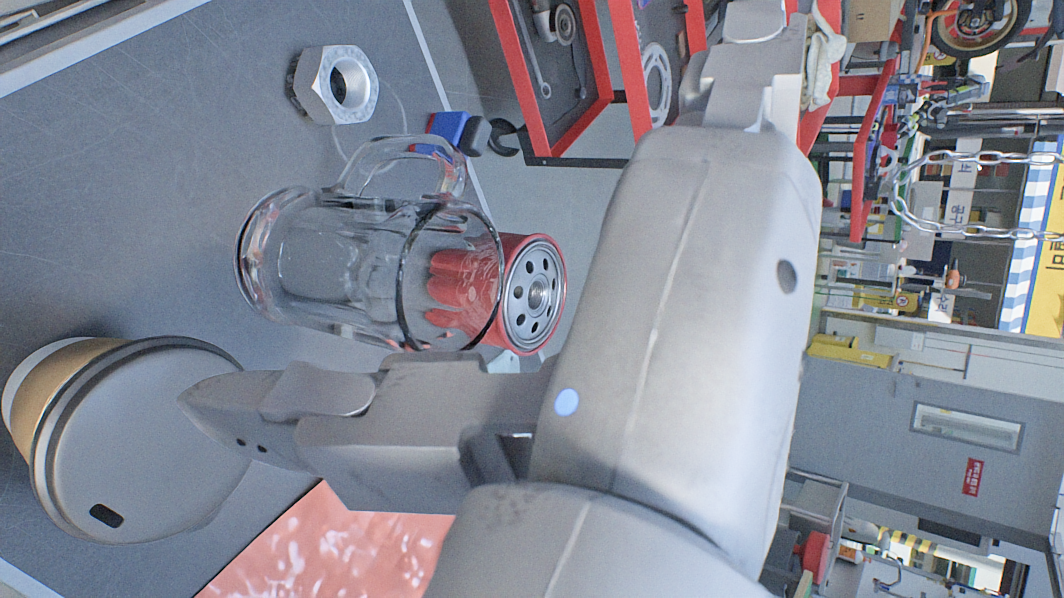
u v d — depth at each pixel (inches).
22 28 20.02
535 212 85.39
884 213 202.86
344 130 17.06
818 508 152.76
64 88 11.72
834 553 159.61
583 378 3.95
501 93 75.71
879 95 116.79
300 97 15.19
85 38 11.91
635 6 57.85
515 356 25.22
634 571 3.02
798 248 4.20
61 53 11.63
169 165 13.45
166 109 13.25
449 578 3.26
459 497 5.05
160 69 13.04
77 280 12.34
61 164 11.85
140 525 10.13
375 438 4.76
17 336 11.66
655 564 3.05
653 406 3.69
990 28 171.93
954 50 180.53
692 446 3.56
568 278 95.33
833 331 292.88
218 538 15.67
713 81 5.60
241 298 15.26
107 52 12.21
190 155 13.79
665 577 3.02
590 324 4.09
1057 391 251.22
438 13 65.27
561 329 95.76
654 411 3.67
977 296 251.18
